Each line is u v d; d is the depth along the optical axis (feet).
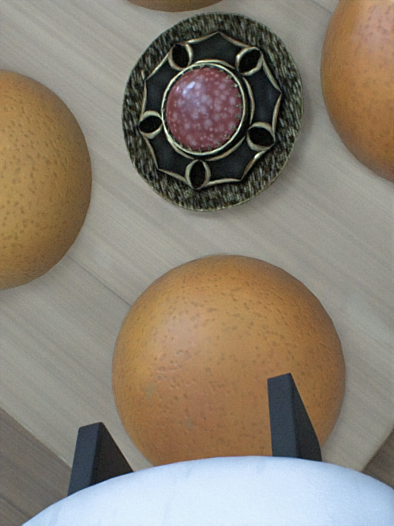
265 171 0.815
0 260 0.840
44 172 0.825
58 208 0.842
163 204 0.865
